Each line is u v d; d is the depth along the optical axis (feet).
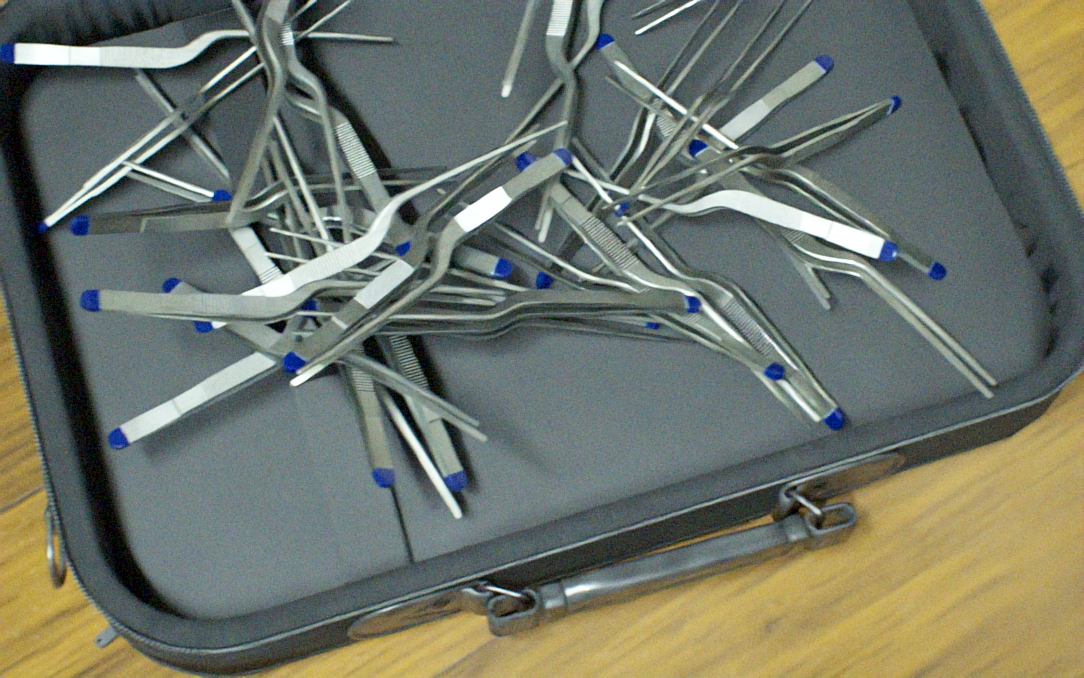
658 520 2.593
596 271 2.838
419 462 2.746
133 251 2.864
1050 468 2.831
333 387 2.735
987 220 2.933
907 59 3.043
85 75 2.981
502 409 2.782
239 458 2.739
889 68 3.035
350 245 2.653
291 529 2.700
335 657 2.682
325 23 3.035
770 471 2.632
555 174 2.838
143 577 2.665
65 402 2.655
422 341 2.821
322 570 2.677
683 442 2.772
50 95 2.966
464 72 3.007
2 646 2.673
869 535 2.780
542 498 2.731
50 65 2.988
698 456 2.764
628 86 2.970
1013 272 2.898
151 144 2.938
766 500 2.701
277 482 2.727
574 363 2.814
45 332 2.685
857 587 2.748
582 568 2.706
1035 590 2.755
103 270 2.850
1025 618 2.738
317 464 2.699
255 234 2.809
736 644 2.709
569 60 3.023
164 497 2.712
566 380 2.804
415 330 2.658
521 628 2.613
